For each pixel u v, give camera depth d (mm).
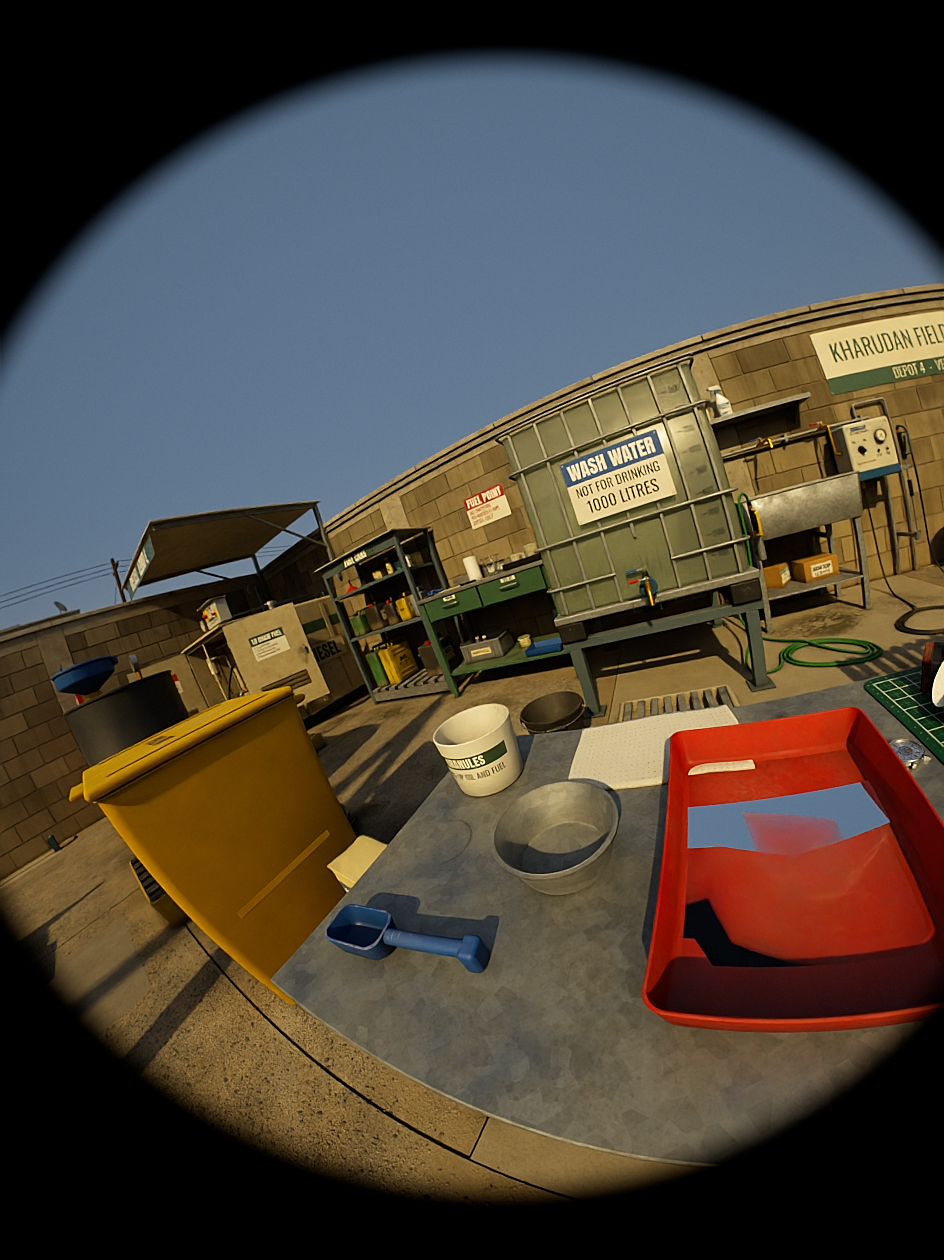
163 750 526
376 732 2666
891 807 193
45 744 1932
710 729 361
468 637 3507
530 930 250
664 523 1405
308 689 3163
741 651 1868
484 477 2950
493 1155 254
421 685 3182
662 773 387
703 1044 120
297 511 3739
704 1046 119
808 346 1682
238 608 4329
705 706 1476
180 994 595
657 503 1391
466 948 222
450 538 3256
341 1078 414
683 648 2247
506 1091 124
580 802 359
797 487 1607
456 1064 147
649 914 229
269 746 751
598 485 1448
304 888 718
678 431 1280
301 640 3153
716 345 1940
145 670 2947
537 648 2699
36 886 1107
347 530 3721
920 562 1758
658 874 263
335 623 3862
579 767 461
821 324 1579
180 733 658
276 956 584
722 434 2150
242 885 588
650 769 402
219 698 3613
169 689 1313
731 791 312
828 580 1761
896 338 1346
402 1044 165
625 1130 86
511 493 2904
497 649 2829
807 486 1585
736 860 236
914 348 1303
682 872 248
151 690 1195
